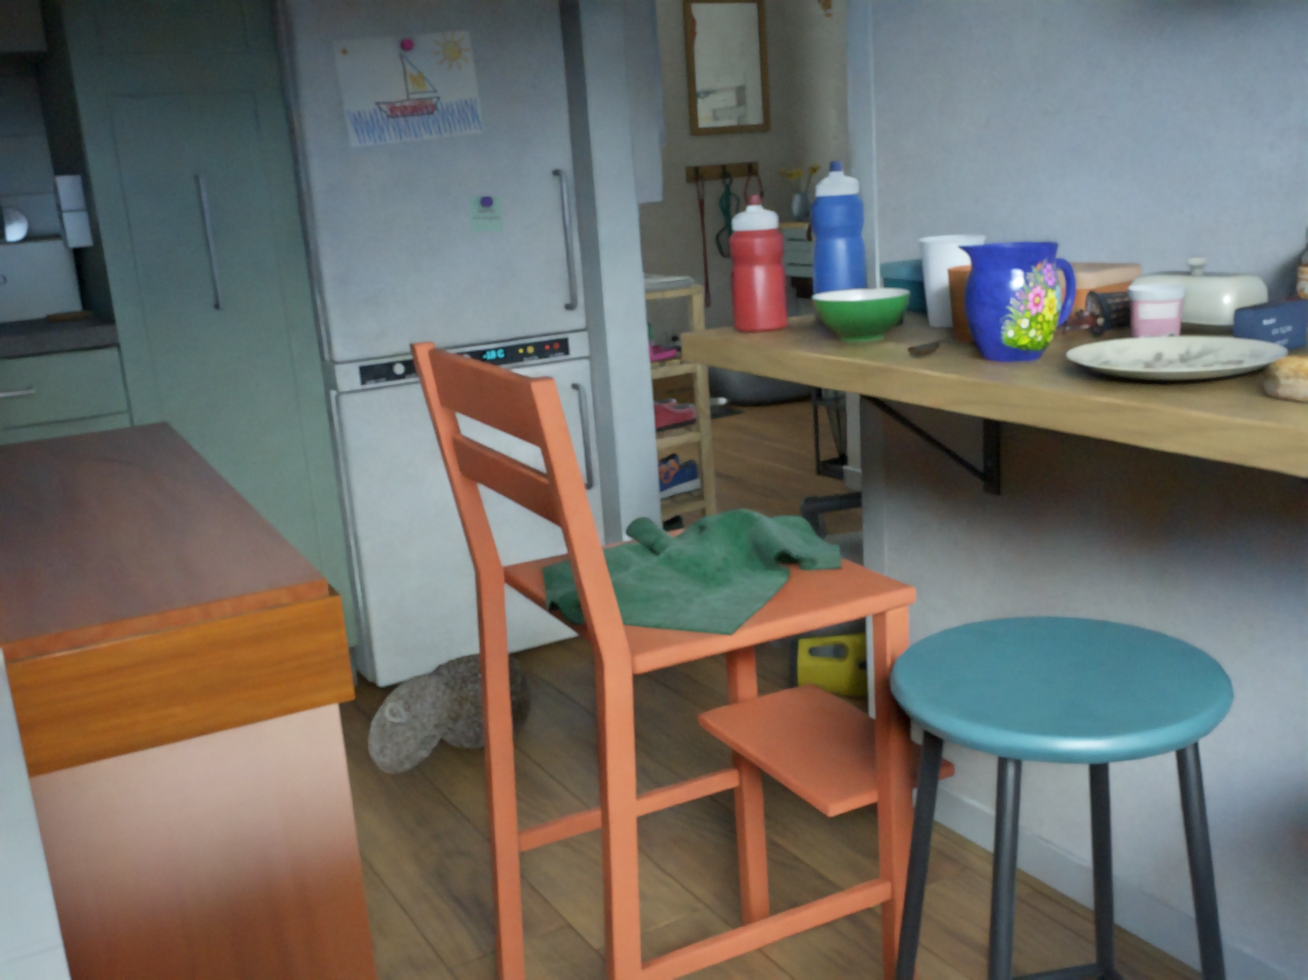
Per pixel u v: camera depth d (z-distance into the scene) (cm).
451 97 282.3
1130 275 166.5
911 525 223.8
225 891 140.9
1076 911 201.3
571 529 130.7
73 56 252.0
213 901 140.5
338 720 143.1
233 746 138.3
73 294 287.2
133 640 131.3
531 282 299.4
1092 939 195.0
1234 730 173.9
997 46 187.2
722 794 246.7
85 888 134.1
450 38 279.9
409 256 284.2
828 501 282.0
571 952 200.7
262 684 138.2
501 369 138.6
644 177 324.8
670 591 151.8
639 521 171.3
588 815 182.2
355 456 286.5
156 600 136.7
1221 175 160.1
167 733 134.6
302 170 276.1
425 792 255.8
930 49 198.8
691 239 633.8
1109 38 170.5
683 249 632.6
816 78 625.6
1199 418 111.3
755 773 192.4
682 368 335.3
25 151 301.4
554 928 207.3
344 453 287.1
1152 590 181.4
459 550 302.8
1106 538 186.8
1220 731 175.9
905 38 203.0
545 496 137.2
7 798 72.2
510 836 177.2
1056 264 144.1
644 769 259.0
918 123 204.0
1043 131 182.8
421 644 302.5
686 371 336.1
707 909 209.6
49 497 187.1
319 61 267.5
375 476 289.6
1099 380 128.2
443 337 291.4
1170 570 178.0
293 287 280.6
